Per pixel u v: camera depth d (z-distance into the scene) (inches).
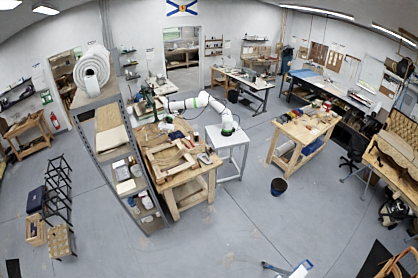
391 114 77.32
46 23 78.87
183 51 274.18
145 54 153.27
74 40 105.39
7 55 63.32
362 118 119.04
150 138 84.06
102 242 68.43
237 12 176.92
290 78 178.15
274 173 110.94
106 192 93.72
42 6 42.72
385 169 72.34
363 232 69.51
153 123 94.60
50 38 89.23
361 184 98.37
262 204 92.64
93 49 42.46
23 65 81.91
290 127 94.45
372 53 143.49
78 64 31.57
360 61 162.90
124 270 59.37
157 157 73.84
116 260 62.53
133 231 76.55
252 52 223.80
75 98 34.91
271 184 93.76
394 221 59.07
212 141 84.76
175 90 142.80
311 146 108.49
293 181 105.14
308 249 68.94
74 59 201.51
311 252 67.36
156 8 131.49
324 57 207.14
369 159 79.94
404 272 34.96
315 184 102.22
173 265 65.00
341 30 167.80
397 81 125.14
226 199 95.60
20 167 96.36
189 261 67.18
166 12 137.96
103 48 47.29
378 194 88.82
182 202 84.28
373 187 94.57
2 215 53.79
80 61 31.47
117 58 136.34
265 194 98.03
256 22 198.55
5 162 89.64
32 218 60.47
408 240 49.89
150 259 66.04
